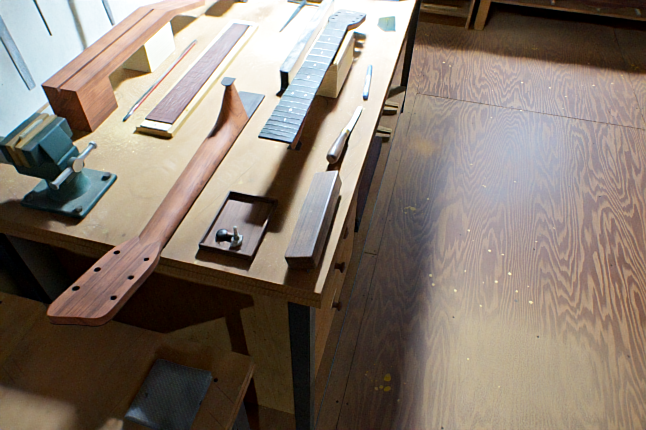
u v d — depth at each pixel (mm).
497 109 2639
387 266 1879
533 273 1871
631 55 3091
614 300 1792
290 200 845
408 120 2550
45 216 807
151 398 739
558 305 1772
